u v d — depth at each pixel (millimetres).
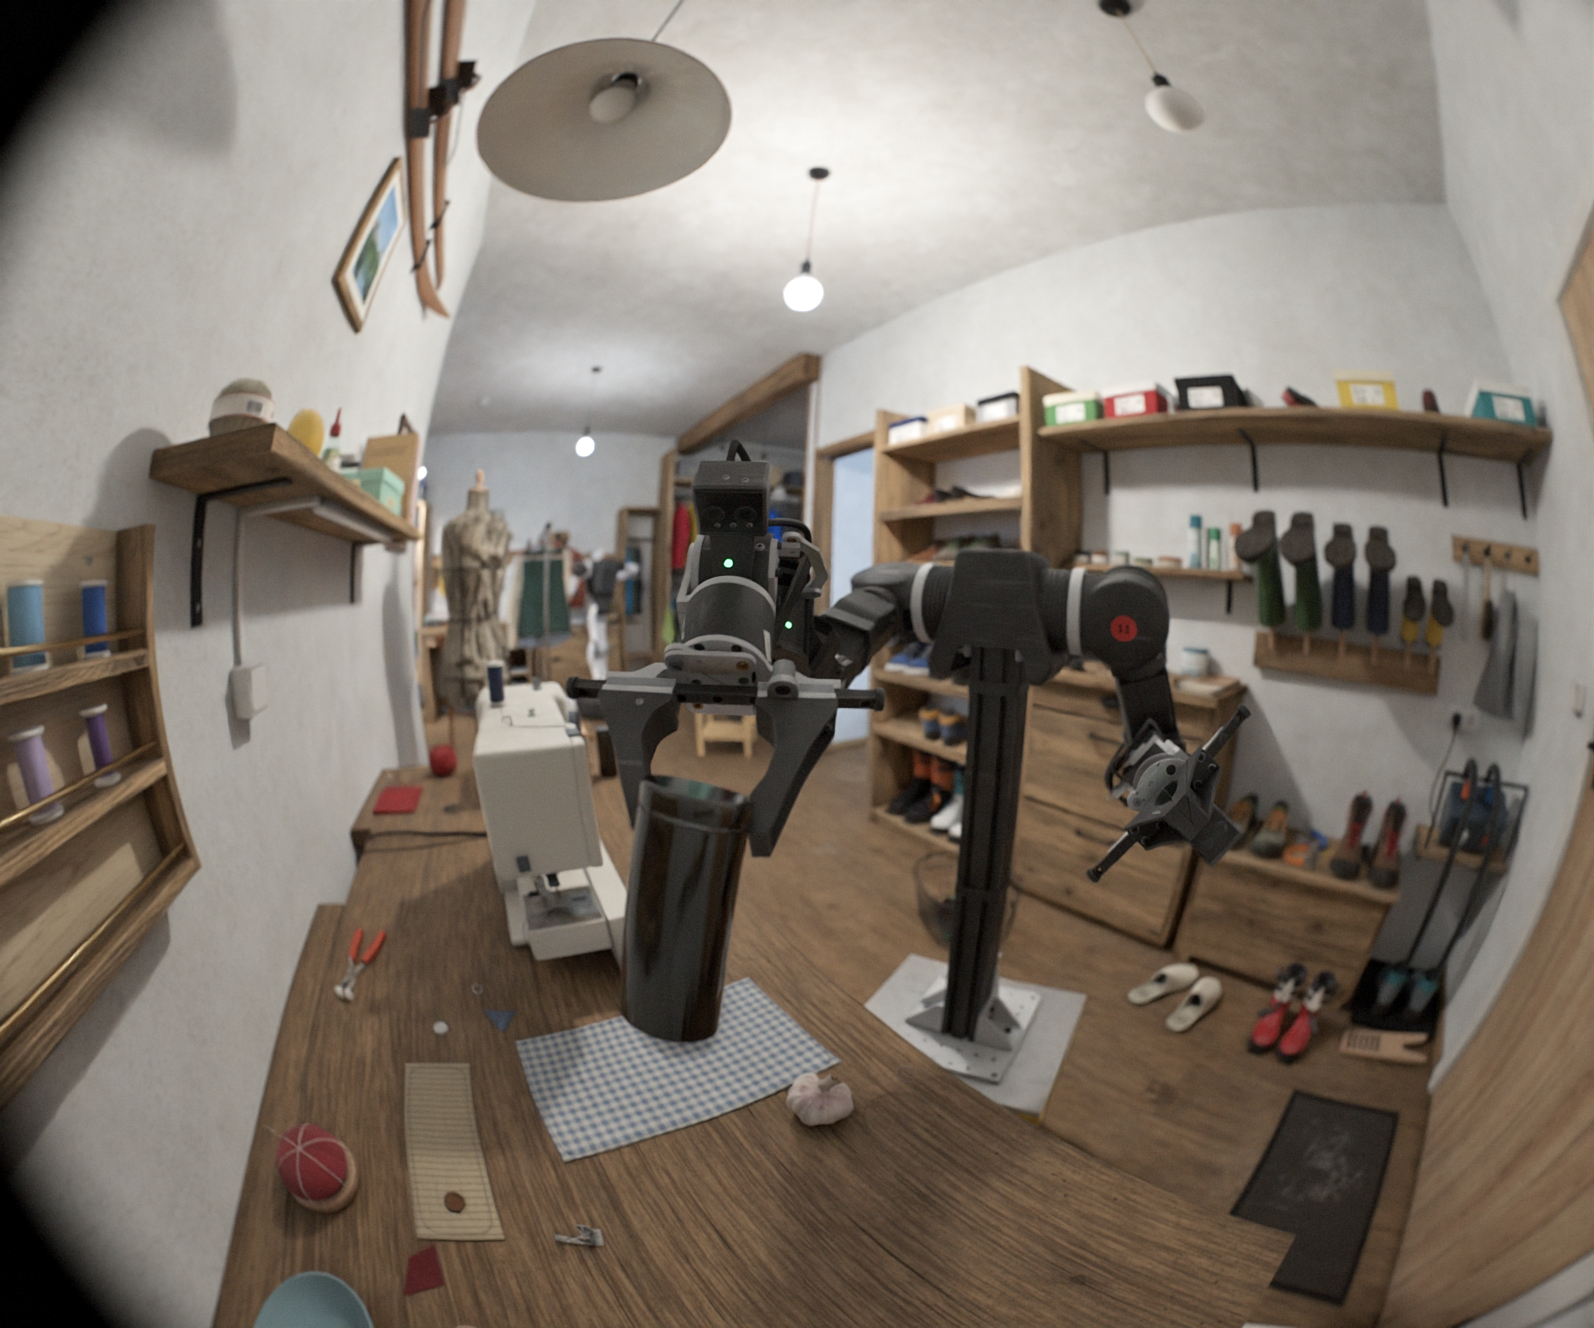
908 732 2610
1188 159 1042
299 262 178
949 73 859
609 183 476
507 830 429
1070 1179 263
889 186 1563
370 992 302
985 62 786
